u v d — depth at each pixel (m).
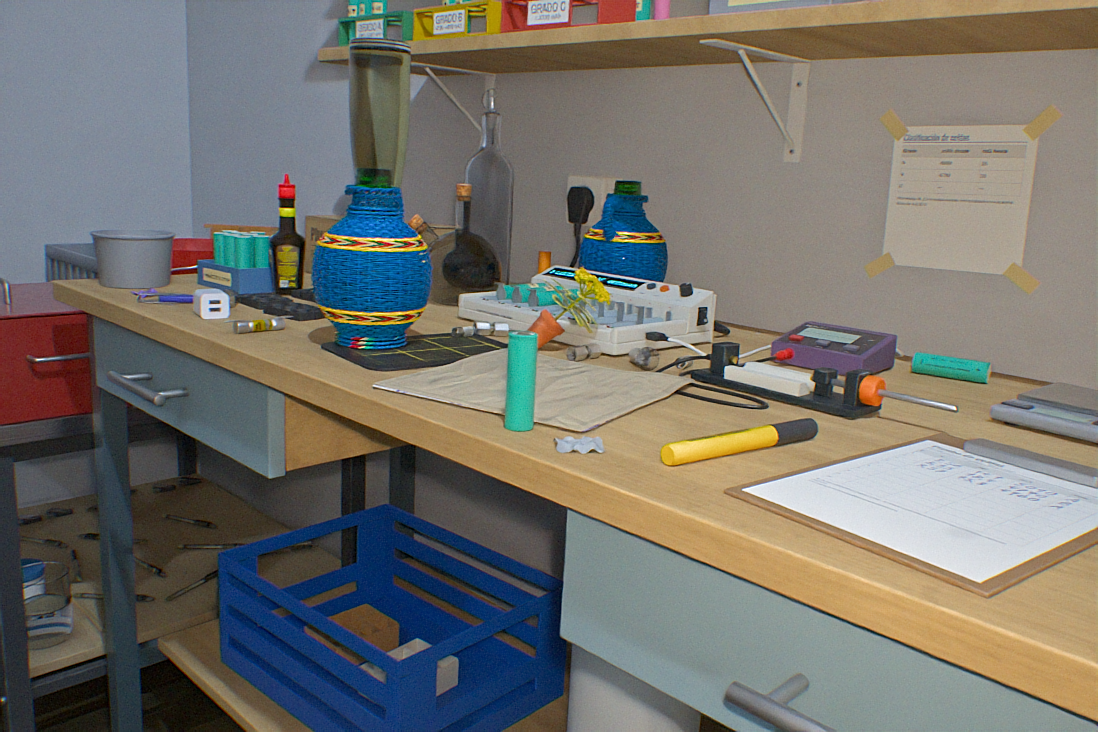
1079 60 0.885
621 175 1.301
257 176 2.026
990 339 0.974
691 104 1.205
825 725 0.454
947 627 0.421
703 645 0.549
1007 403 0.756
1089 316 0.905
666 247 1.201
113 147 2.118
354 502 1.776
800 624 0.500
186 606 1.655
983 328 0.978
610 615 0.600
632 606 0.586
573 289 1.114
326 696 1.155
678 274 1.252
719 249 1.200
